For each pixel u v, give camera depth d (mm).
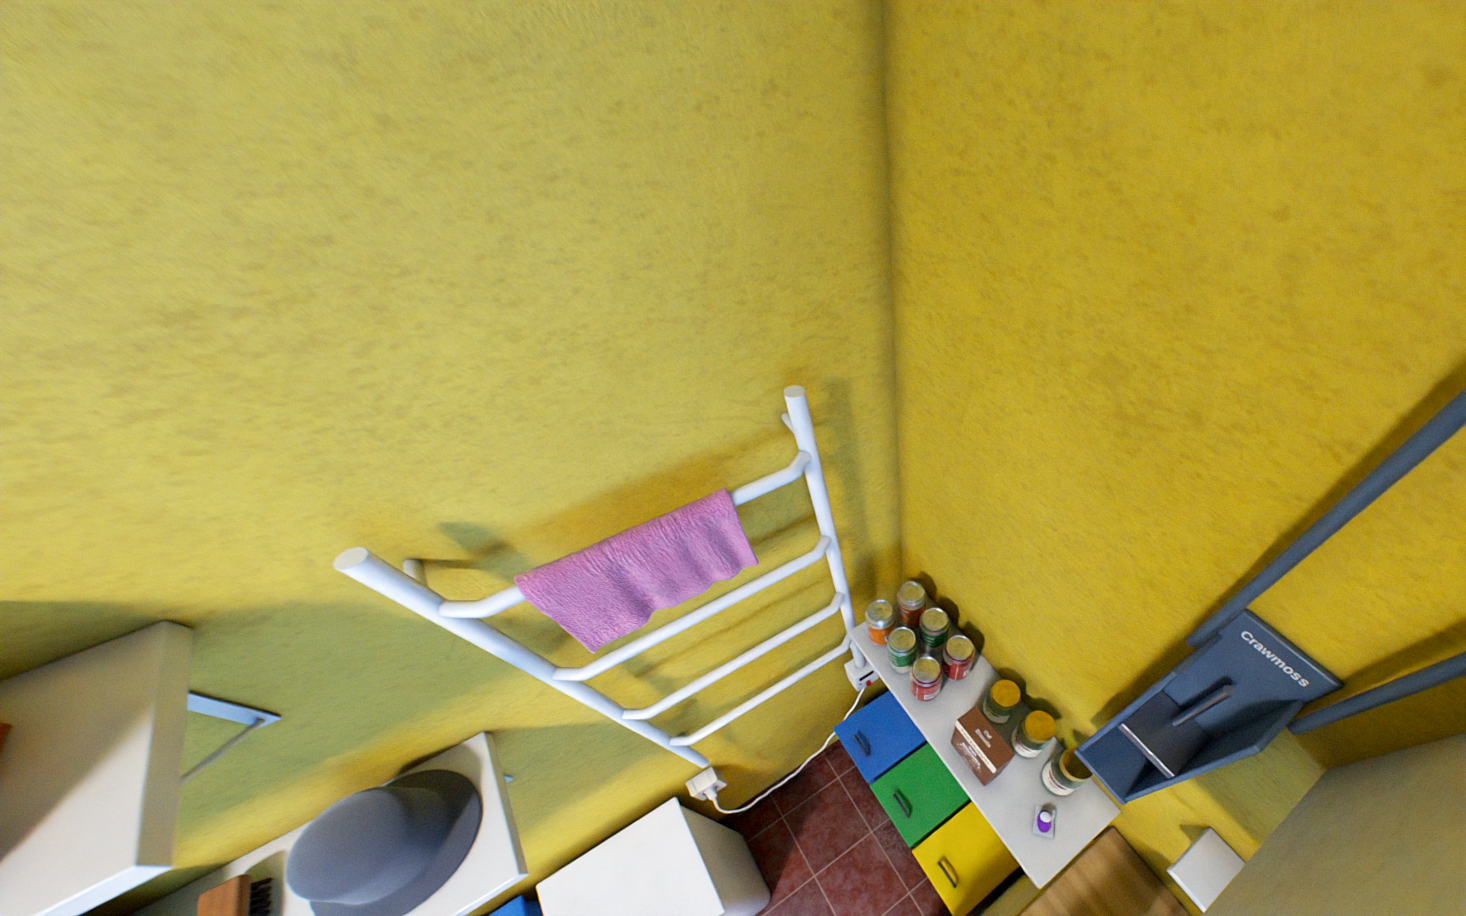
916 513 925
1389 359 271
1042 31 328
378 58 296
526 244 392
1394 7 211
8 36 235
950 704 962
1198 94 279
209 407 353
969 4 358
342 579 481
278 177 304
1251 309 312
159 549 390
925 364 645
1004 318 489
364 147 315
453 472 473
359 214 333
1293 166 262
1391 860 277
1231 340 331
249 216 308
